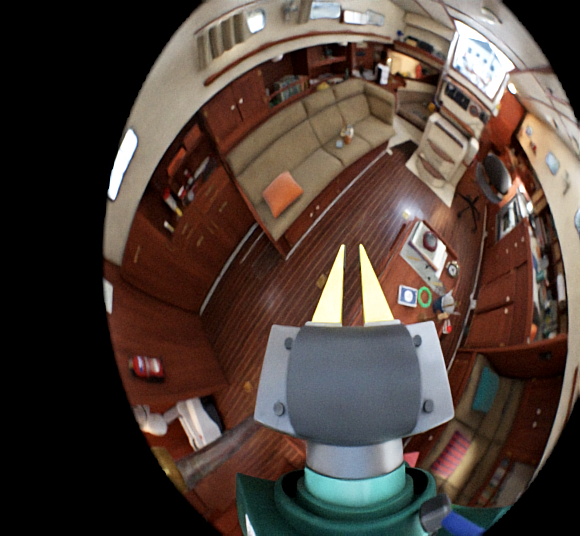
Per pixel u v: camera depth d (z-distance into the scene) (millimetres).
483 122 1207
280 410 50
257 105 893
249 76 625
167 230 519
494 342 757
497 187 1285
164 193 460
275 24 357
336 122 1400
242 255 1402
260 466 677
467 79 958
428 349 72
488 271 1292
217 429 626
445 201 1839
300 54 898
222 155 851
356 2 466
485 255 1511
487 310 1046
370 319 115
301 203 1167
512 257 905
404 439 945
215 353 1029
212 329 1104
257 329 1194
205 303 1174
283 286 1346
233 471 504
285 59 922
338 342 58
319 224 1569
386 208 1691
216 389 737
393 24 889
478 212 1727
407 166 1975
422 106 2209
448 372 1154
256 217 875
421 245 689
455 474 425
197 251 876
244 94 709
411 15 693
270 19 291
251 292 1295
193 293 947
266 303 1280
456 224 1732
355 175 1755
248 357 1096
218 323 1140
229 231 1187
